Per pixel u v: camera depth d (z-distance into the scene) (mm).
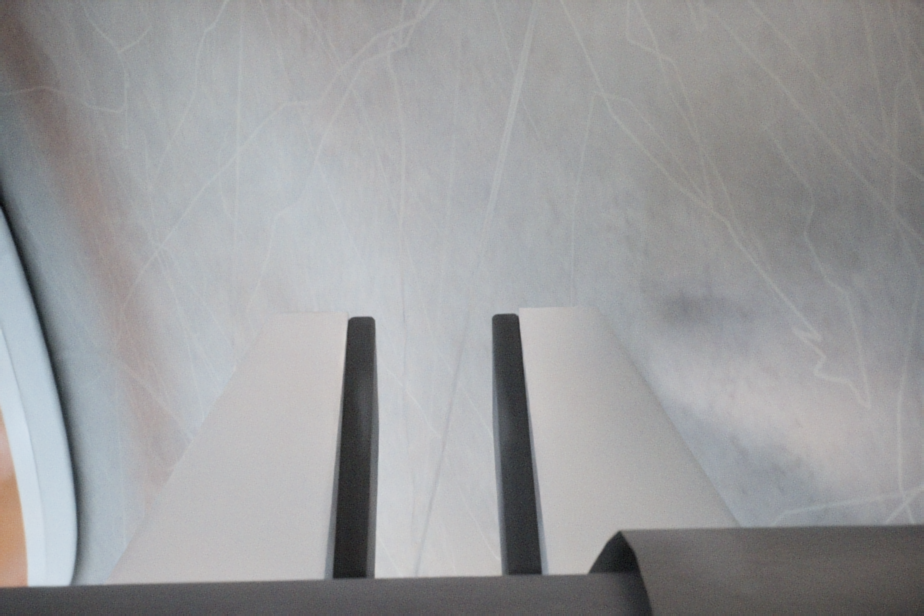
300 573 116
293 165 197
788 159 130
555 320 149
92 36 235
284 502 124
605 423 133
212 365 236
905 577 50
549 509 122
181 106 218
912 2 115
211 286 228
